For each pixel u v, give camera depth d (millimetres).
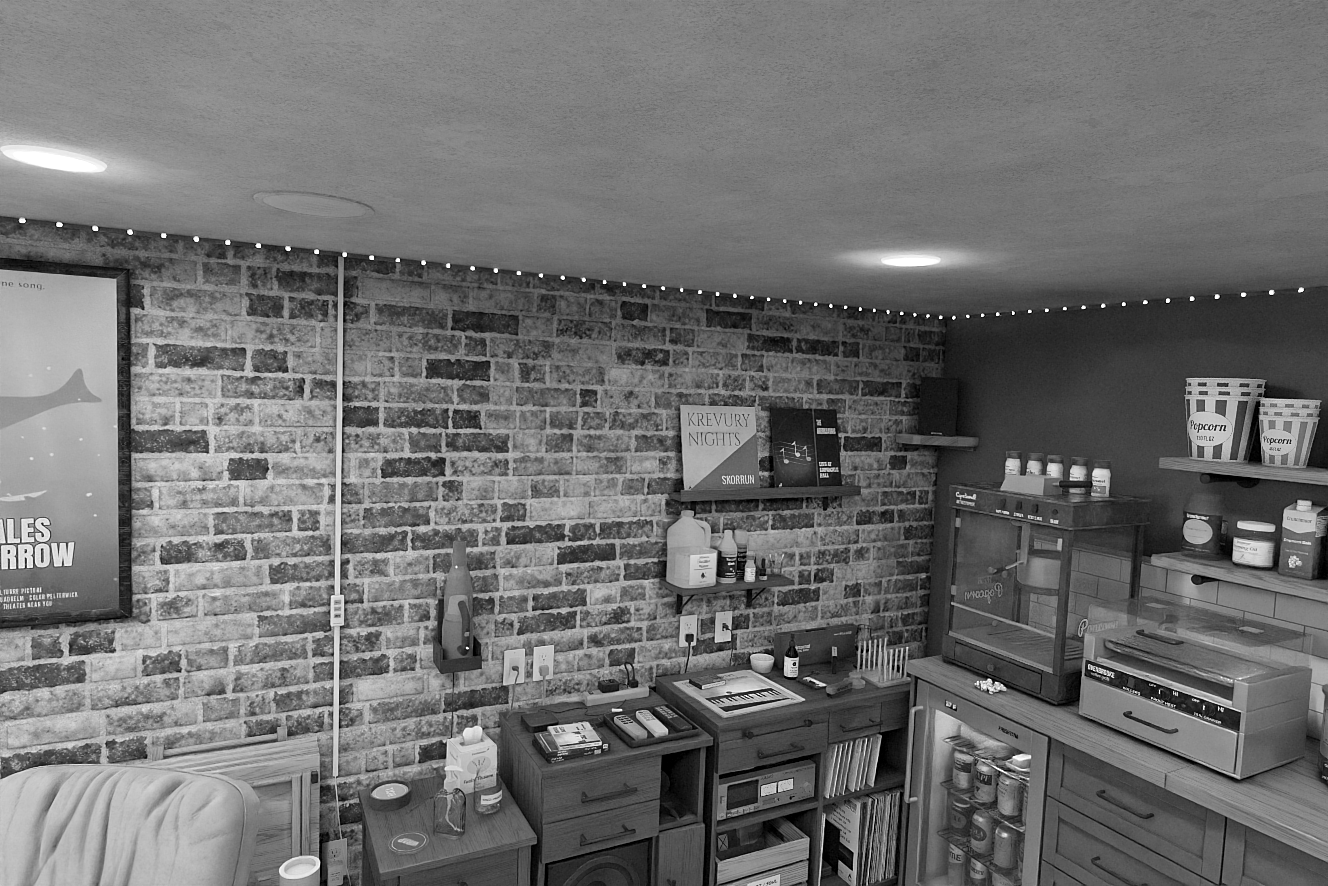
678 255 2096
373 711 2408
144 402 2080
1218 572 2199
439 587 2476
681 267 2298
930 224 1609
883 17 742
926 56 823
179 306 2097
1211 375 2442
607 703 2655
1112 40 771
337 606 2320
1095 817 2140
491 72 910
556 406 2602
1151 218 1485
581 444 2651
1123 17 724
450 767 2106
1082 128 1018
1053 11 718
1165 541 2563
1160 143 1064
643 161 1243
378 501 2366
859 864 2811
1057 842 2247
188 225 1939
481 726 2572
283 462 2242
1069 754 2209
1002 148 1111
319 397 2271
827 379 3105
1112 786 2106
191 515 2149
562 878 2264
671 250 2025
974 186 1312
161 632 2142
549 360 2582
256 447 2207
